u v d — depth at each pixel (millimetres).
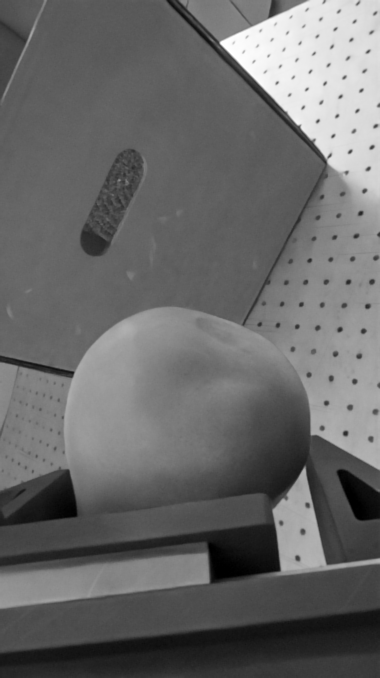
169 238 451
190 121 413
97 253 802
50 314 409
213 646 68
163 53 374
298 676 63
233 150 453
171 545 83
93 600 74
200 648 68
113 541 83
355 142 523
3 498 124
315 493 132
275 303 544
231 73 418
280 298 541
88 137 366
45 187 362
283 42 638
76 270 407
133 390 108
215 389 109
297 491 472
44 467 775
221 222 481
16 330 396
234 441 104
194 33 382
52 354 427
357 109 533
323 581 70
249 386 112
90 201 389
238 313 553
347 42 564
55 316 413
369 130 515
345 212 511
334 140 543
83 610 72
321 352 491
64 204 377
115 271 430
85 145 367
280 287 545
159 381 108
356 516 128
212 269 500
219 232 485
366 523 107
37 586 80
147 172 409
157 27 363
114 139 379
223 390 109
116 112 371
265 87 640
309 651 65
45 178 359
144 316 126
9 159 339
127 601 72
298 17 630
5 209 351
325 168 542
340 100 551
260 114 455
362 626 67
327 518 117
